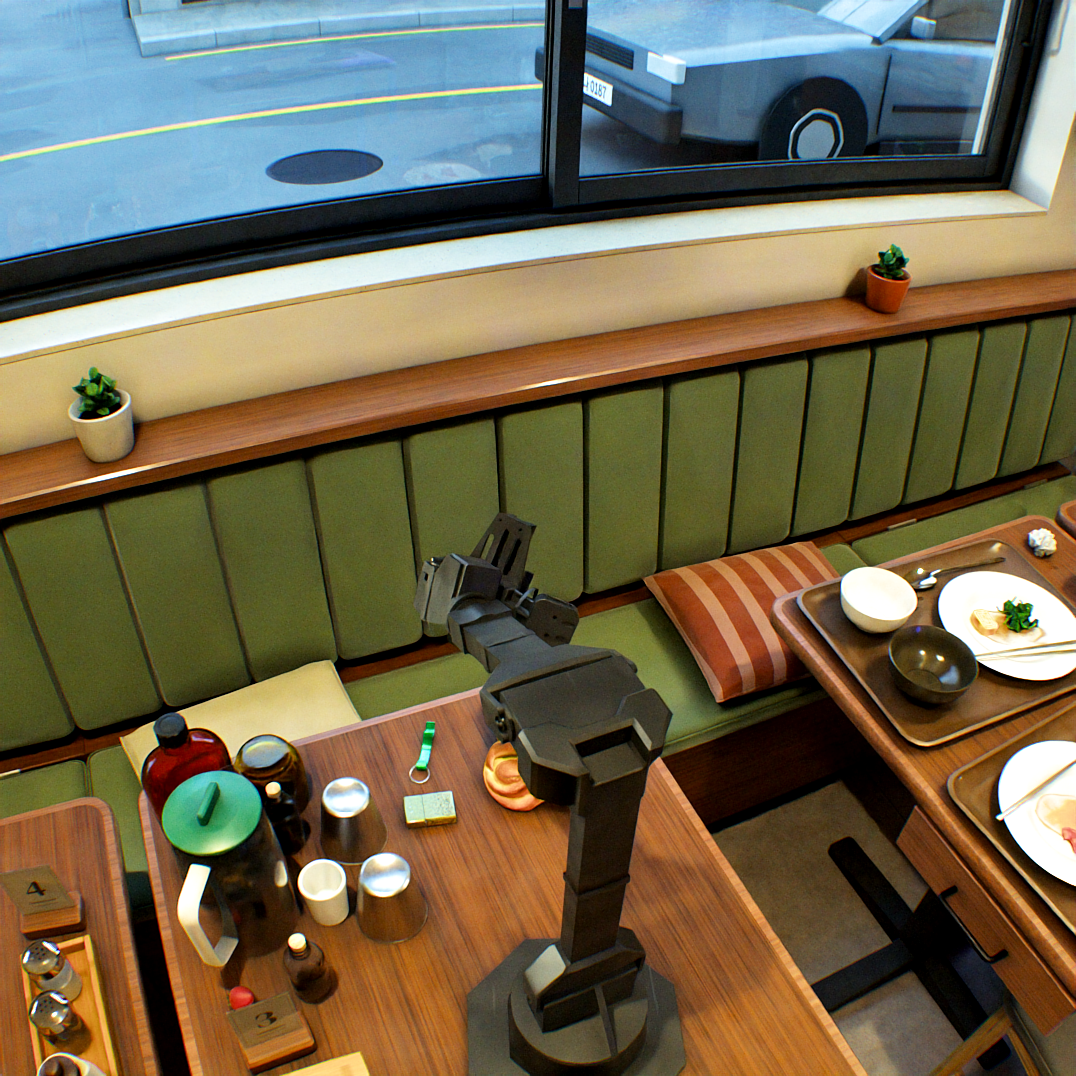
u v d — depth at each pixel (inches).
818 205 66.99
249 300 51.25
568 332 60.75
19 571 49.25
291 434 51.39
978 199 71.86
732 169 64.06
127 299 51.46
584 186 60.49
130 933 36.00
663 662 64.41
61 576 50.29
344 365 55.64
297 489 53.95
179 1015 33.46
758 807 76.24
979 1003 62.37
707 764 65.36
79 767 55.64
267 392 54.58
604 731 23.20
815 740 70.18
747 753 66.83
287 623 58.05
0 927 35.47
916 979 64.11
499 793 41.64
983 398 74.35
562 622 36.85
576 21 53.13
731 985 35.55
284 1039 32.31
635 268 59.74
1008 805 41.26
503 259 56.17
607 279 59.42
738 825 74.86
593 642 65.61
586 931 27.58
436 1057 32.97
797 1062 32.99
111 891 37.40
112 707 55.87
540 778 23.01
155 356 50.22
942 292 70.19
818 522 73.45
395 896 35.15
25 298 50.24
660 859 40.10
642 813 41.95
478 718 45.92
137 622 54.56
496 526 39.02
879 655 49.75
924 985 63.07
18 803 52.92
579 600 69.50
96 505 49.77
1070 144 68.12
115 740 57.69
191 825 31.49
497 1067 32.43
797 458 69.09
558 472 60.71
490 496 59.71
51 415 49.52
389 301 54.28
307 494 54.52
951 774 43.76
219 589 55.18
